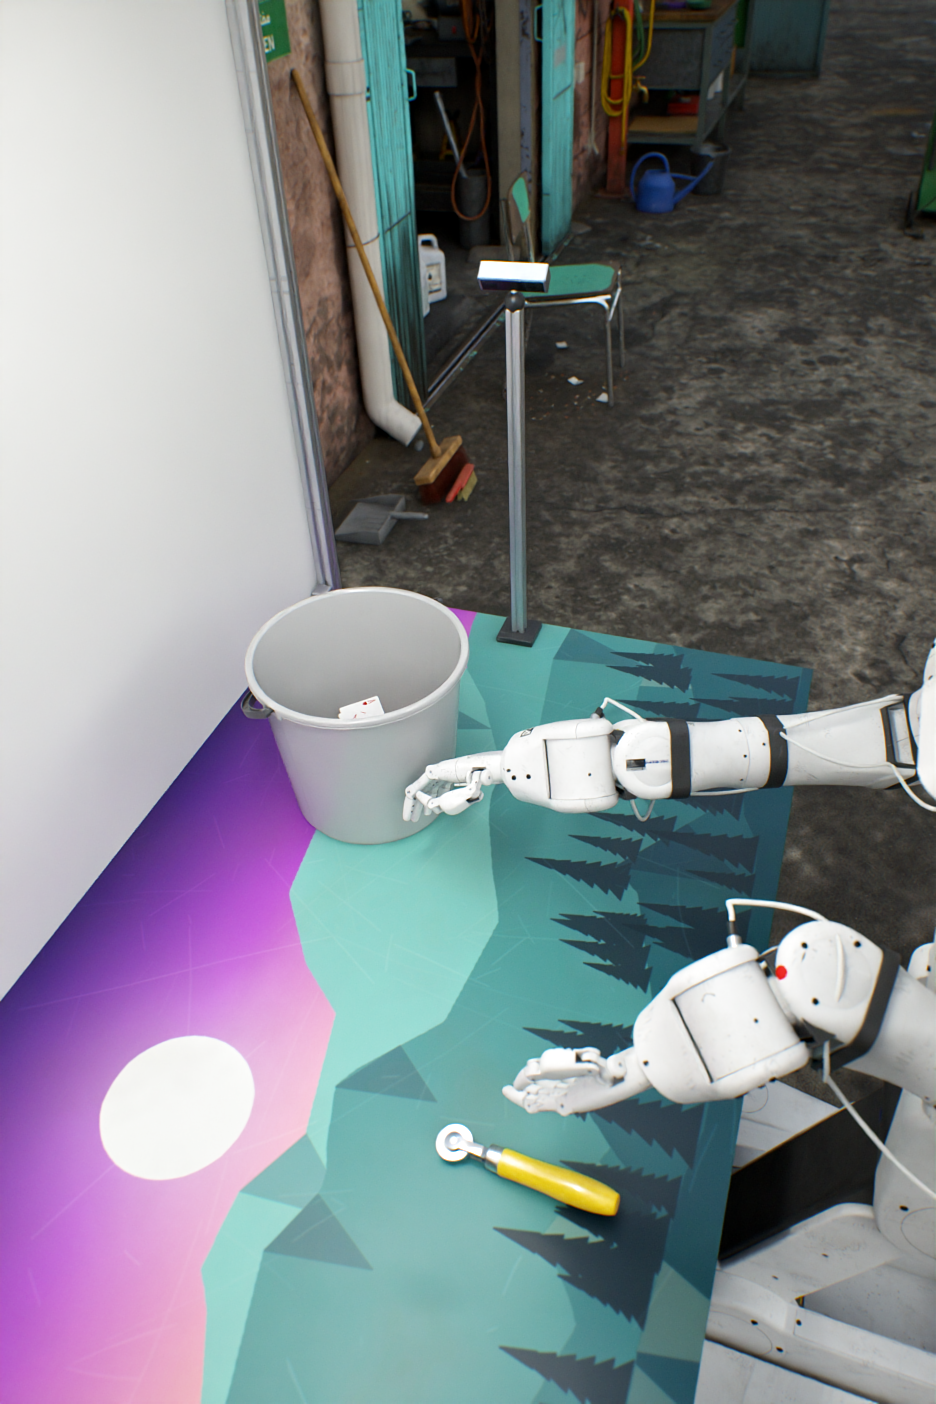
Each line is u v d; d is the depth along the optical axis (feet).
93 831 4.400
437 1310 3.128
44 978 4.105
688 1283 3.153
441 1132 3.516
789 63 28.580
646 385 13.974
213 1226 3.346
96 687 4.243
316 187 10.708
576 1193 3.268
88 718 4.230
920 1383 3.846
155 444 4.322
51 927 4.248
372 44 10.640
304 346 5.152
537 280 4.406
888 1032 2.562
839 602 10.028
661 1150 3.469
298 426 5.375
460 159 17.980
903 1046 2.569
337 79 10.230
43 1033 3.916
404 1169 3.459
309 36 10.027
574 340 15.275
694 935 4.121
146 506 4.340
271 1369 3.028
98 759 4.342
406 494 12.019
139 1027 3.917
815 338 14.923
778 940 7.092
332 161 10.919
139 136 3.890
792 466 12.104
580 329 15.607
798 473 11.972
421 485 11.664
